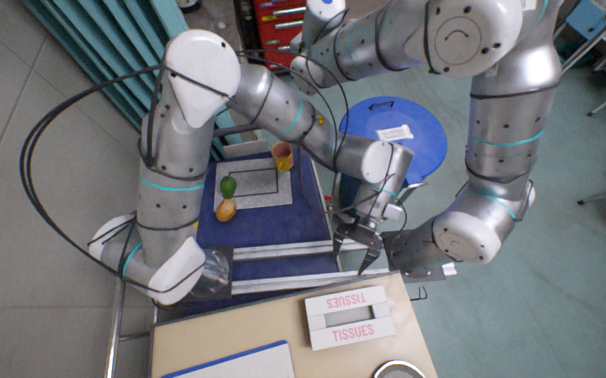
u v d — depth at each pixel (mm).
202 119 364
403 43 355
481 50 274
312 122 524
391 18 358
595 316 1489
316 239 939
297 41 729
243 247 932
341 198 1575
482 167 447
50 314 587
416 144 1021
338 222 1796
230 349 635
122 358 775
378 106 1125
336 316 630
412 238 717
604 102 2239
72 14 624
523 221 1763
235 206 960
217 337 648
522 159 408
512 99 347
